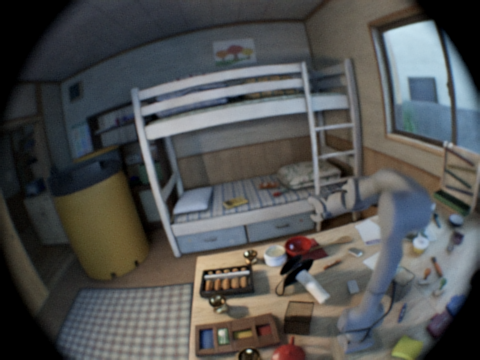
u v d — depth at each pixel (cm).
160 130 191.2
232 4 186.1
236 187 282.2
